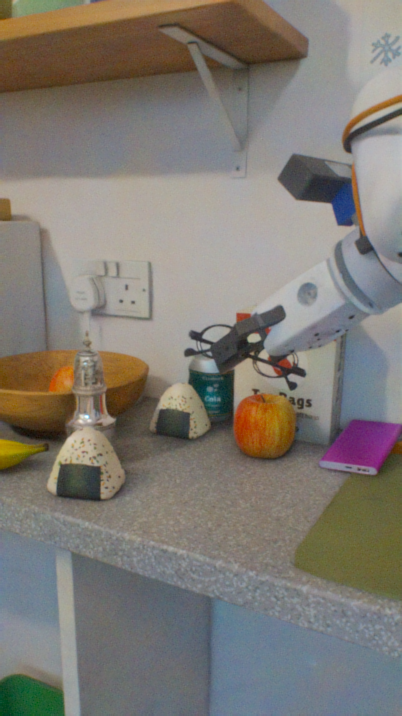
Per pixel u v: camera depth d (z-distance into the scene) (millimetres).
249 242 823
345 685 912
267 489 631
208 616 973
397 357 765
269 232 807
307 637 924
